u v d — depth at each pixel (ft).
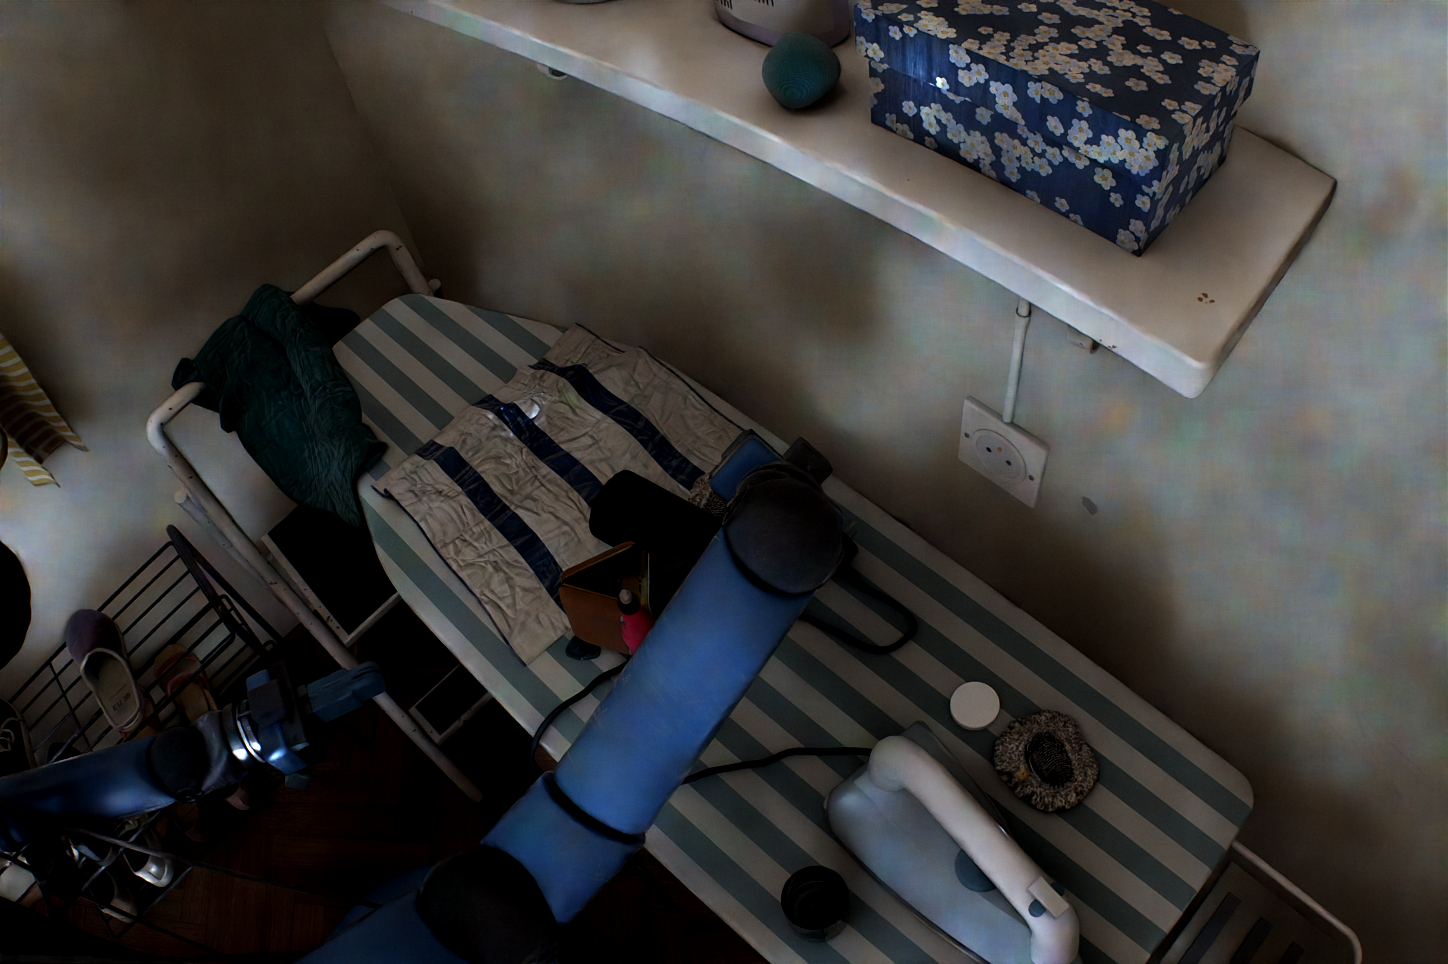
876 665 2.899
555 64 1.876
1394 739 2.151
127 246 4.148
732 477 2.460
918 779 2.230
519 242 4.353
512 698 2.997
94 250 4.014
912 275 2.531
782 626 2.086
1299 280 1.604
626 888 5.457
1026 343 2.375
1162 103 1.171
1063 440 2.522
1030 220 1.391
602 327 4.334
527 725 2.947
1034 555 3.009
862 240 2.583
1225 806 2.497
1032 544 2.976
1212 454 2.111
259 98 4.237
